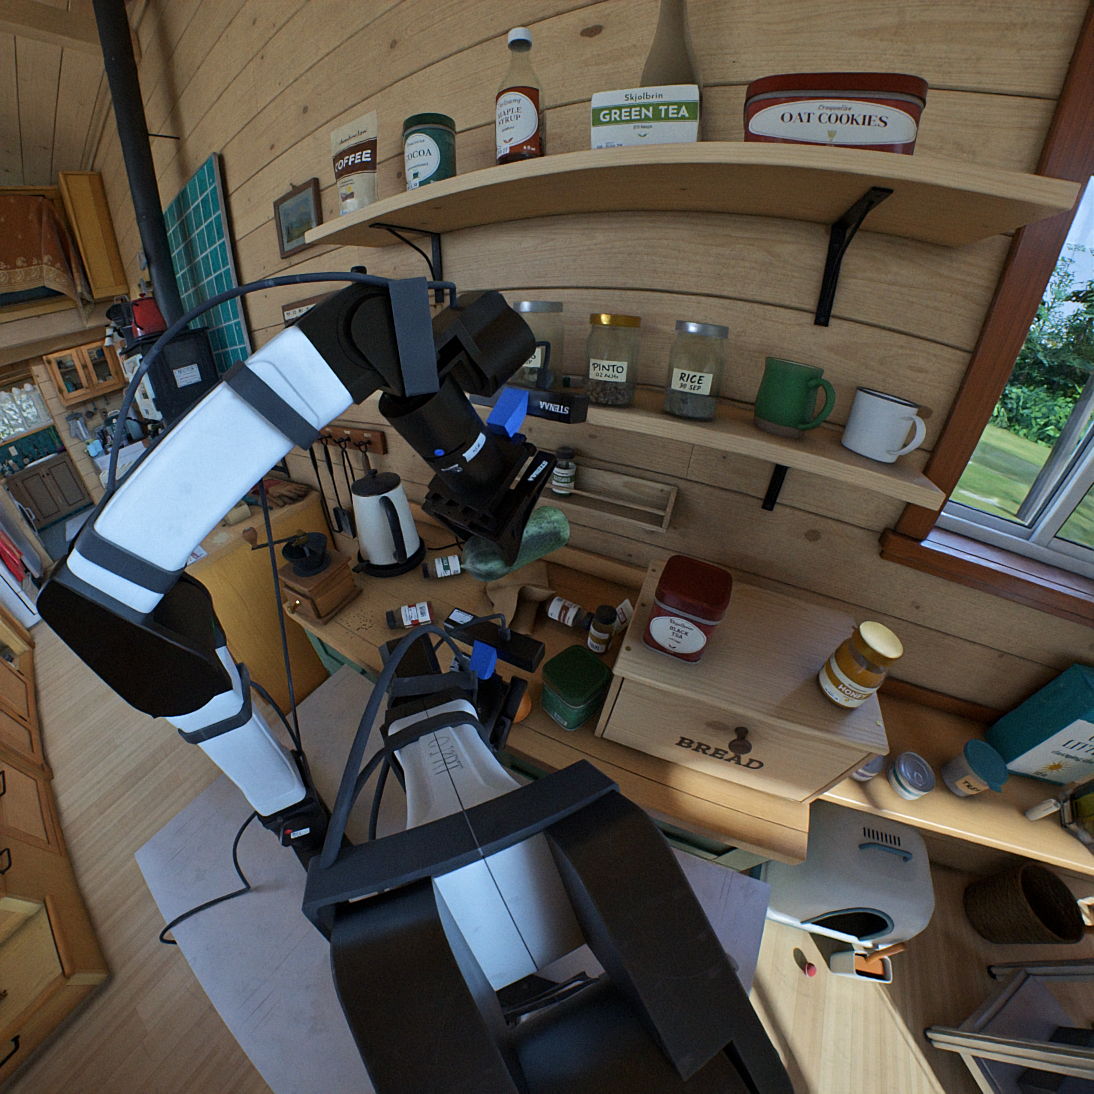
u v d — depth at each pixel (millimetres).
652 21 266
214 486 169
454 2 326
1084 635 310
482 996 59
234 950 249
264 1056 171
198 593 224
